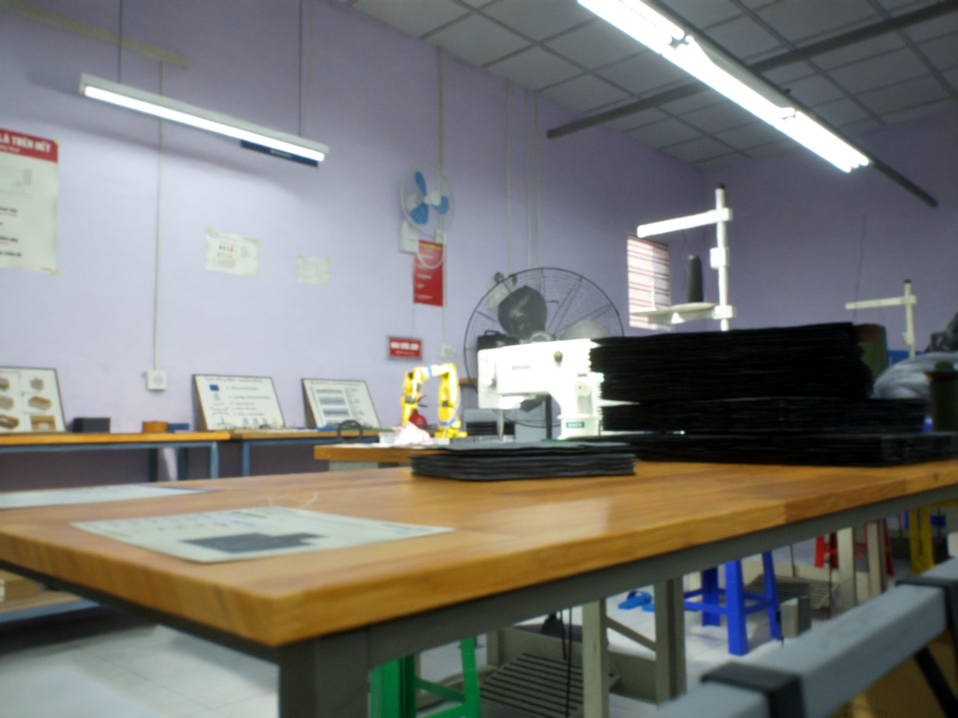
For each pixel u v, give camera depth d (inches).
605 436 52.41
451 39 208.39
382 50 197.90
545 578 15.85
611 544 17.57
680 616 84.57
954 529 168.48
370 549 15.67
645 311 88.54
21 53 137.28
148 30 154.16
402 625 14.94
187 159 158.21
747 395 48.82
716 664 107.70
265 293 169.01
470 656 76.91
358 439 100.69
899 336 265.48
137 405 147.66
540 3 191.09
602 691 73.64
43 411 131.37
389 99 198.48
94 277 143.61
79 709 6.90
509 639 101.25
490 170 224.43
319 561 14.34
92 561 15.66
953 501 144.04
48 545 17.27
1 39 135.14
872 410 47.28
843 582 123.23
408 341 197.13
